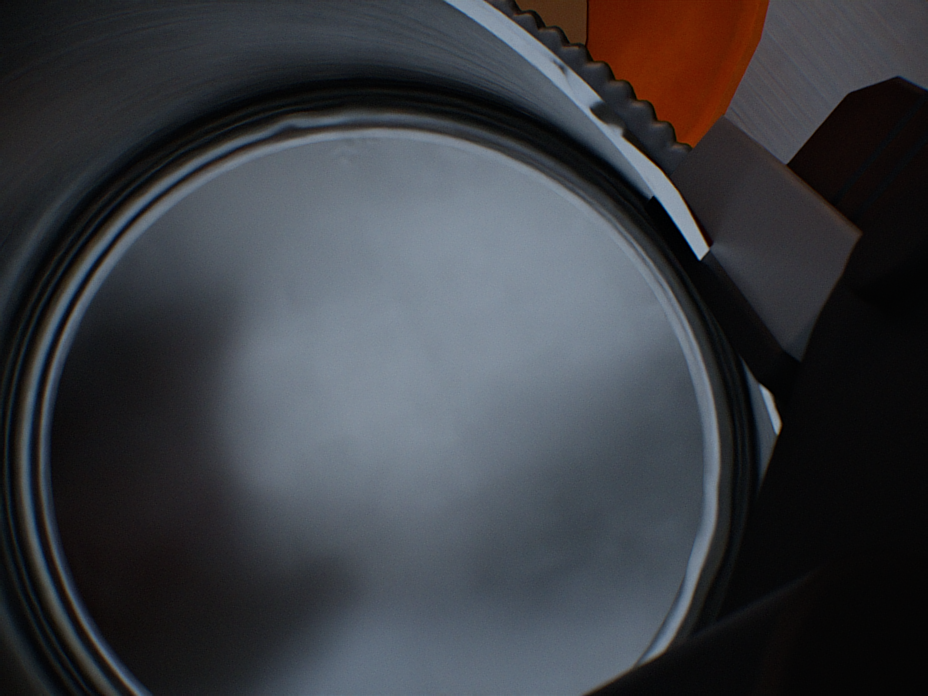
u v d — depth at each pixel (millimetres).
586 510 193
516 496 194
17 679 186
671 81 293
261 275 196
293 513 196
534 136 191
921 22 343
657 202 99
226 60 162
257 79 178
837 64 342
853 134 92
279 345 196
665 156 111
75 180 182
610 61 318
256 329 196
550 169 192
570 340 193
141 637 199
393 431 195
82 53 141
